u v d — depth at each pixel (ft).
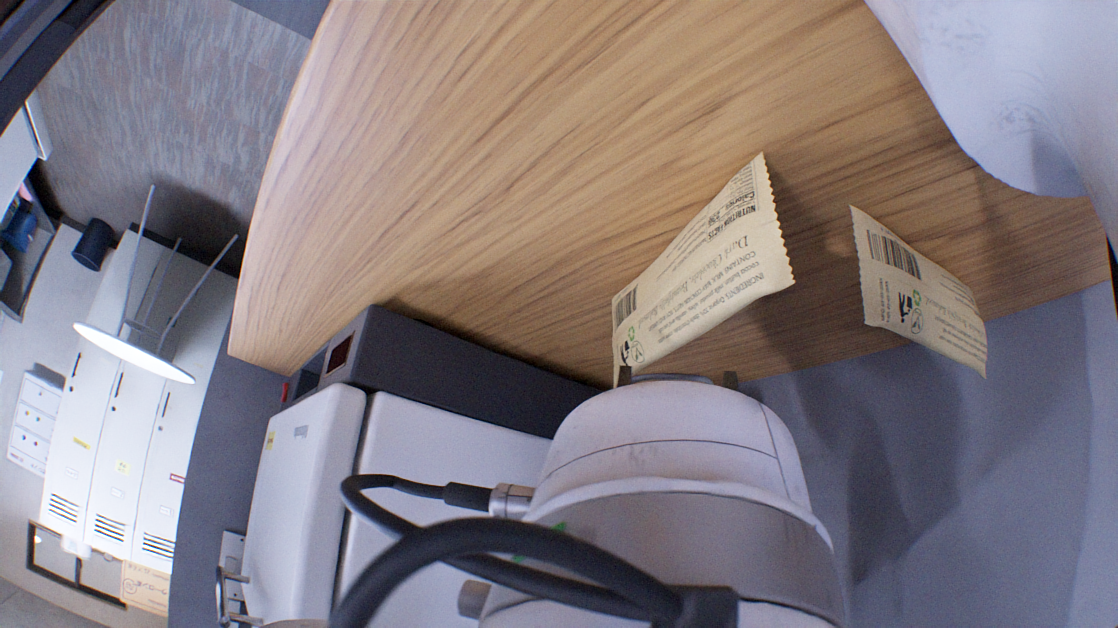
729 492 0.242
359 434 1.052
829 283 0.857
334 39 0.474
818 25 0.389
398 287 1.104
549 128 0.603
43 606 3.432
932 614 0.726
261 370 2.354
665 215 0.746
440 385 1.169
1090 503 0.493
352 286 1.128
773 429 0.366
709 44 0.447
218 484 2.001
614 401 0.405
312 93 0.556
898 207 0.617
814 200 0.649
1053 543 0.543
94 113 3.622
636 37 0.456
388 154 0.674
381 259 0.985
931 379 0.984
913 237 0.673
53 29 1.624
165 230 6.388
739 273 0.562
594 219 0.781
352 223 0.862
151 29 2.756
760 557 0.203
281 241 0.949
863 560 0.946
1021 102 0.167
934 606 0.733
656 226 0.776
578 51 0.484
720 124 0.553
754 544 0.210
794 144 0.557
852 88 0.451
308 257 1.008
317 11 2.945
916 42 0.180
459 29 0.465
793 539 0.219
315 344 1.641
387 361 1.089
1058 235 0.538
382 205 0.800
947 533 0.796
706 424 0.352
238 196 5.406
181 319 6.534
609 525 0.235
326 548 0.853
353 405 0.996
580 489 0.273
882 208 0.629
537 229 0.826
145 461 5.472
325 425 0.944
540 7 0.433
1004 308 0.810
